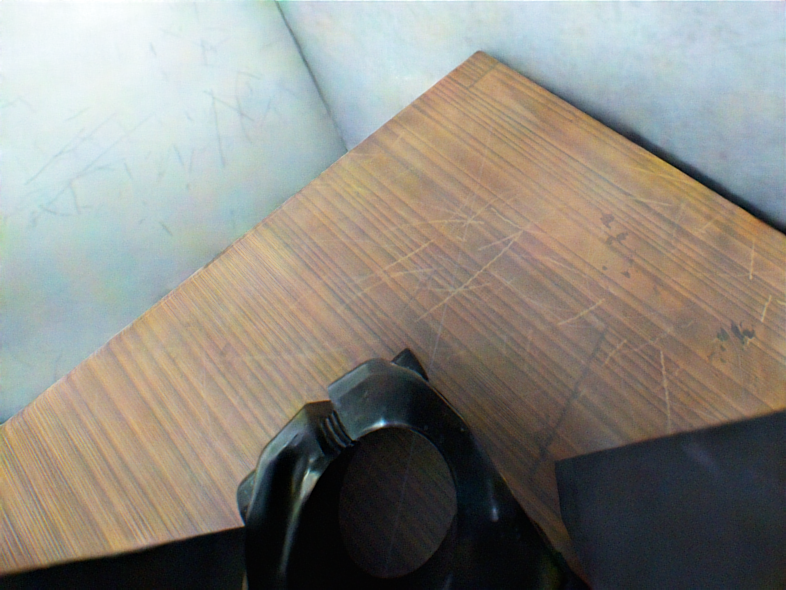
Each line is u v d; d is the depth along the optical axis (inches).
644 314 4.76
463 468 2.87
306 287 4.57
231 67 13.77
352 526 3.44
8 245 11.22
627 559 2.30
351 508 3.50
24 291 12.29
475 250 5.03
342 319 4.41
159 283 16.58
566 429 4.00
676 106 5.91
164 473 3.52
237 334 4.22
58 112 10.44
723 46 4.86
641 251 5.25
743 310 4.91
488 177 5.70
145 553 1.98
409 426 3.00
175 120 13.18
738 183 6.13
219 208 16.98
